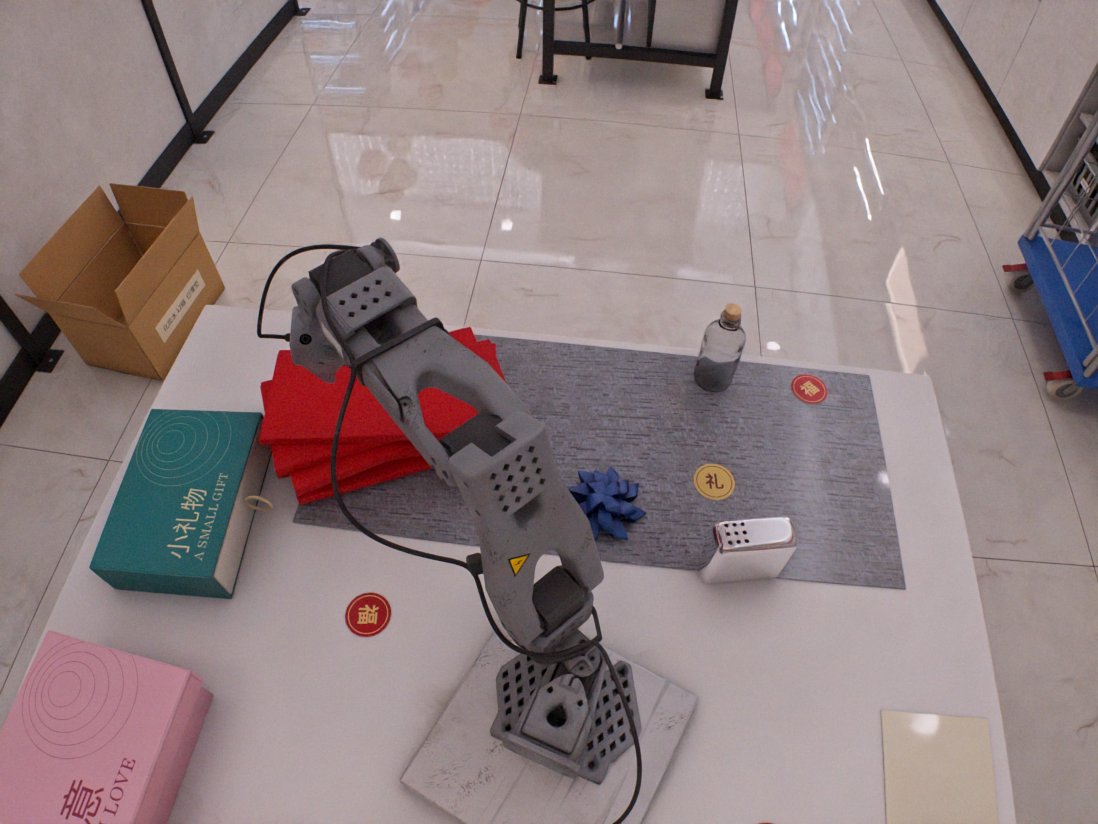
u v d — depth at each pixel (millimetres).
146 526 554
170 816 466
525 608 403
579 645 444
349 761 496
